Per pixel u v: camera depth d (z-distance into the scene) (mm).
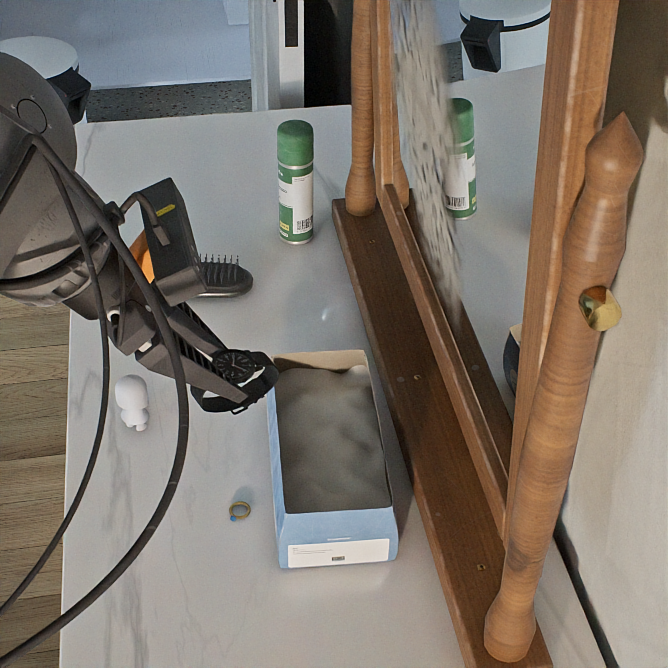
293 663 930
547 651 908
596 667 932
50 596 1981
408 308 1258
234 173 1537
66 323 2580
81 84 2661
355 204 1392
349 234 1372
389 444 1132
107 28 3300
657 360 798
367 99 1293
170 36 3264
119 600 978
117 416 1158
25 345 2516
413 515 1059
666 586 823
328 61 2220
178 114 3366
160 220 759
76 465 1103
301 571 1005
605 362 898
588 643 950
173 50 3192
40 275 695
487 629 890
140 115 3358
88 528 1041
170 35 3269
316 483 1048
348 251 1345
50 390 2402
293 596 984
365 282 1295
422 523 1051
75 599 978
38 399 2379
